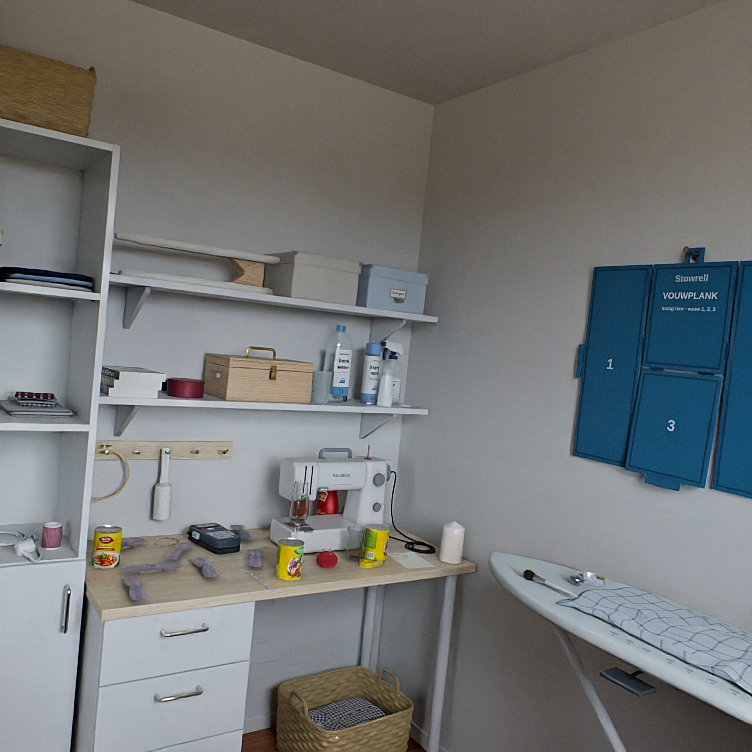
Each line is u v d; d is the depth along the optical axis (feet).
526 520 7.345
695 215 5.961
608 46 6.831
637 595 5.745
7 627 5.679
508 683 7.417
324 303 7.546
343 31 7.175
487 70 7.795
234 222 7.765
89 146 5.762
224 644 6.174
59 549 6.154
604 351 6.592
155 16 7.109
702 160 5.938
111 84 6.939
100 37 6.845
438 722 7.795
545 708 6.984
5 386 6.591
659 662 4.505
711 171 5.865
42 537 6.132
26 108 5.625
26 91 5.606
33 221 6.594
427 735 8.413
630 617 5.222
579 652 6.683
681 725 5.790
